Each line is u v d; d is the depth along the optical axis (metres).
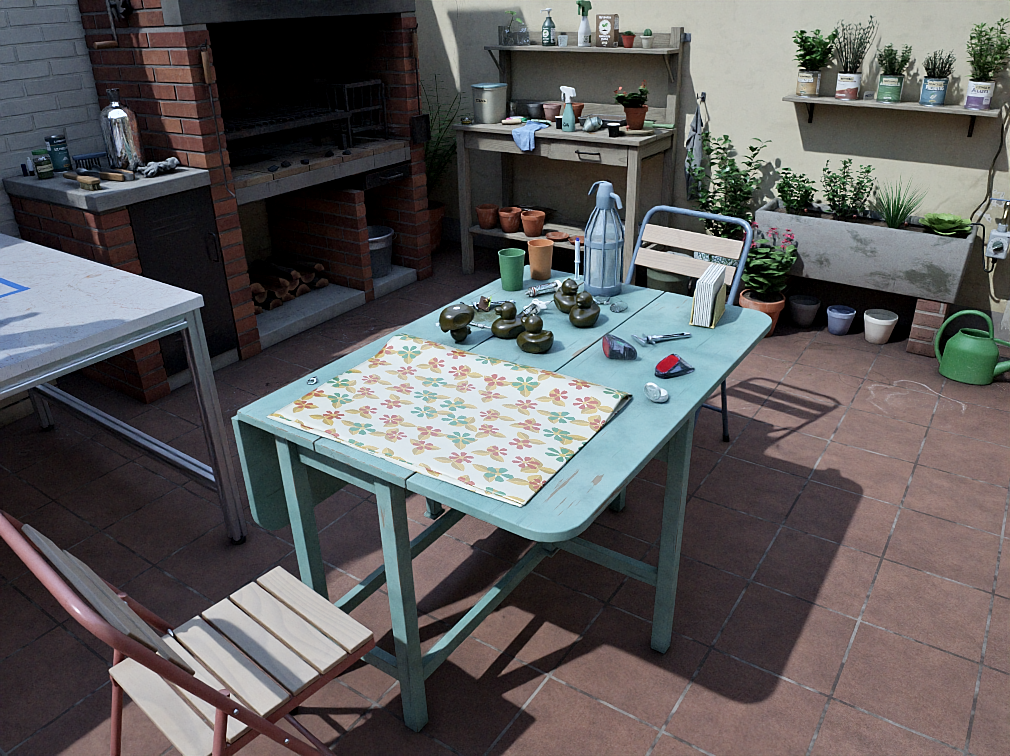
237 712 1.120
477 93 4.169
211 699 1.080
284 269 4.072
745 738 1.697
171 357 3.237
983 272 3.464
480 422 1.504
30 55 3.140
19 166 3.217
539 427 1.483
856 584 2.133
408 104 4.055
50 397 2.810
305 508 1.658
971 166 3.329
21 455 2.840
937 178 3.426
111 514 2.500
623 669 1.887
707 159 3.842
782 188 3.599
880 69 3.387
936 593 2.088
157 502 2.558
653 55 3.950
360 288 4.169
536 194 4.686
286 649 1.369
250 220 4.297
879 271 3.412
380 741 1.714
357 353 1.816
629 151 3.701
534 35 4.241
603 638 1.982
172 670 1.014
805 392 3.164
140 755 1.680
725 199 3.735
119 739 1.396
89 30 3.273
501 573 2.216
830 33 3.446
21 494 2.609
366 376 1.691
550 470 1.350
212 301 3.343
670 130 3.907
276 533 2.400
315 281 4.172
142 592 2.163
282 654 1.358
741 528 2.375
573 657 1.927
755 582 2.156
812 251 3.547
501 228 4.442
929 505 2.450
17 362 1.663
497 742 1.707
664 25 3.858
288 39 4.100
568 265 4.694
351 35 4.080
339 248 4.140
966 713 1.729
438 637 1.998
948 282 3.264
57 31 3.205
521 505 1.263
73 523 2.458
